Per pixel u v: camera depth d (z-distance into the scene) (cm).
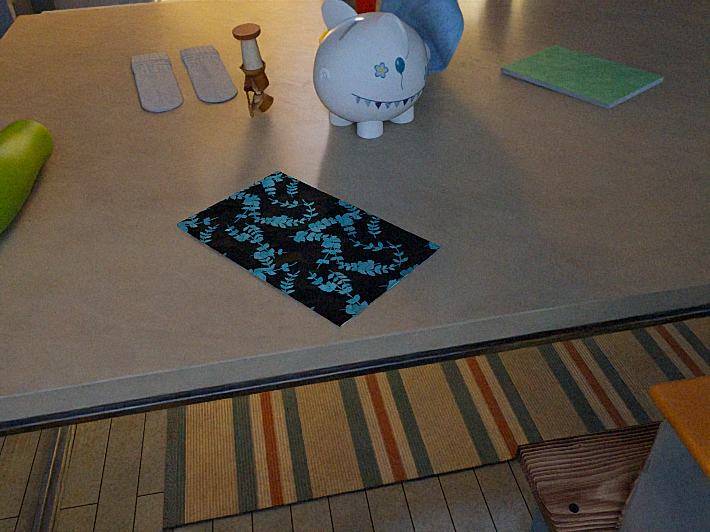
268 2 157.5
